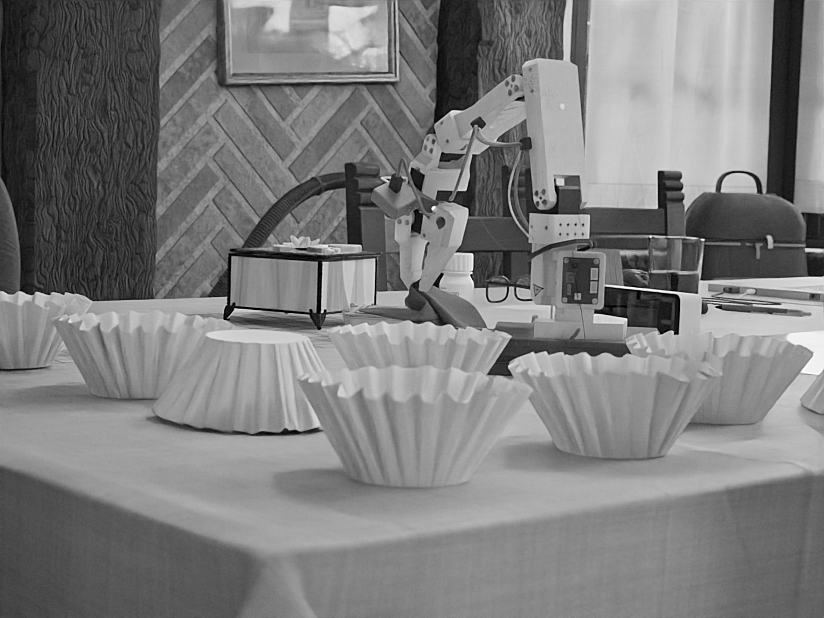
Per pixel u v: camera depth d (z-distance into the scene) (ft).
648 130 13.403
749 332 6.597
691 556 3.318
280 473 3.337
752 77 14.363
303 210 11.544
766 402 4.194
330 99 11.613
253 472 3.338
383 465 3.226
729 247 12.943
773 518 3.484
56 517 3.162
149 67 10.218
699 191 14.015
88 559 3.068
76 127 9.937
